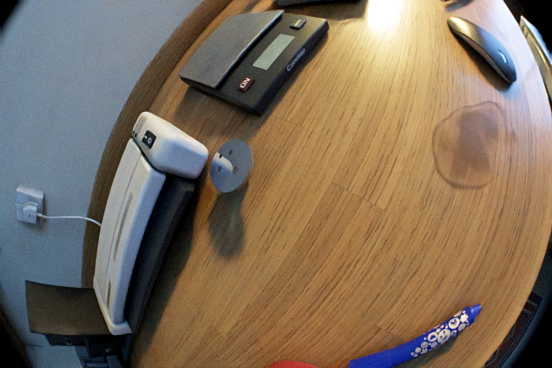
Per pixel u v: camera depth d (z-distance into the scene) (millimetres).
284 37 176
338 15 174
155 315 205
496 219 64
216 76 196
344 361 93
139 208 160
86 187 325
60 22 102
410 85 120
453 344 52
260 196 166
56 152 232
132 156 187
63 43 140
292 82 180
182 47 351
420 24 117
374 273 107
